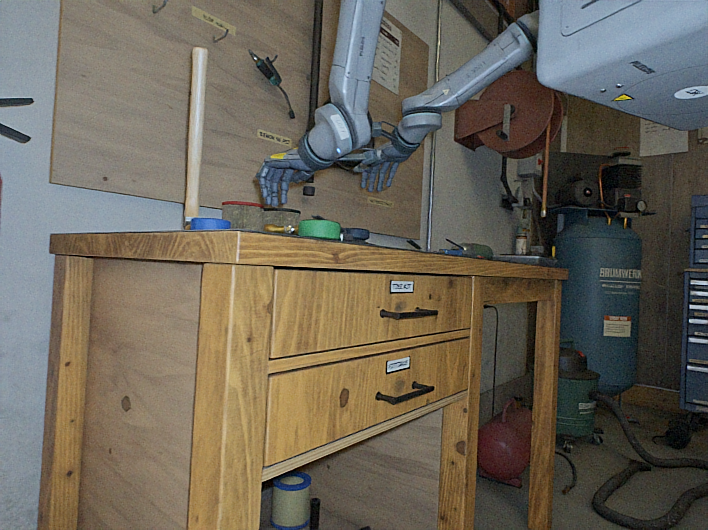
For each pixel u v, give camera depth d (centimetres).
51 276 92.5
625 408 314.8
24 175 88.5
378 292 76.2
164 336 71.5
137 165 103.4
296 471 127.8
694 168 310.0
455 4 220.4
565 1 40.6
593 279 275.9
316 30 141.1
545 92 201.9
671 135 318.7
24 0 87.8
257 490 57.4
